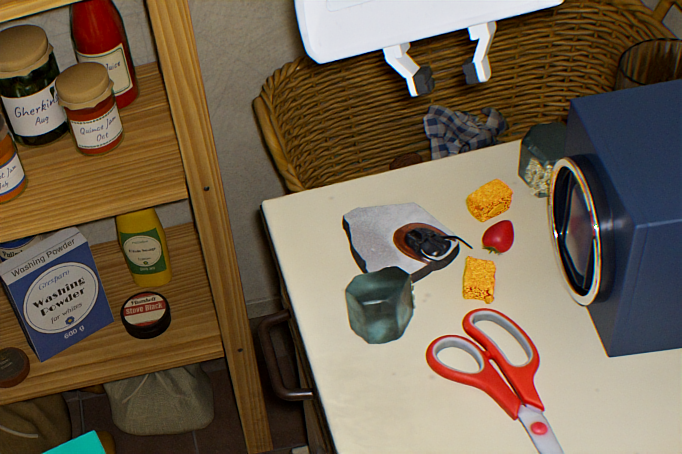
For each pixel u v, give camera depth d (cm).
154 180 135.6
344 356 82.9
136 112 146.0
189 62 118.6
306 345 84.8
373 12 78.6
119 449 186.3
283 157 127.9
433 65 144.6
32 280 152.9
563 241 80.4
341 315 85.7
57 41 151.9
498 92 147.7
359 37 80.2
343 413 79.3
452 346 80.5
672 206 66.5
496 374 76.9
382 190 94.1
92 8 135.6
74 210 135.4
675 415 72.2
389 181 94.6
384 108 148.7
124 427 185.3
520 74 146.0
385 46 79.6
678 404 72.7
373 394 79.8
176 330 161.9
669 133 70.7
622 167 69.7
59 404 187.7
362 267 88.0
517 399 75.0
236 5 149.5
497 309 82.1
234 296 148.3
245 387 164.2
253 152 169.8
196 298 165.3
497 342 80.0
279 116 144.4
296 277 89.8
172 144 139.2
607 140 71.7
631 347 75.1
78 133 138.8
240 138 167.5
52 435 184.3
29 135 144.2
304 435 178.2
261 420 171.1
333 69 144.3
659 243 67.2
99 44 138.5
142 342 162.1
